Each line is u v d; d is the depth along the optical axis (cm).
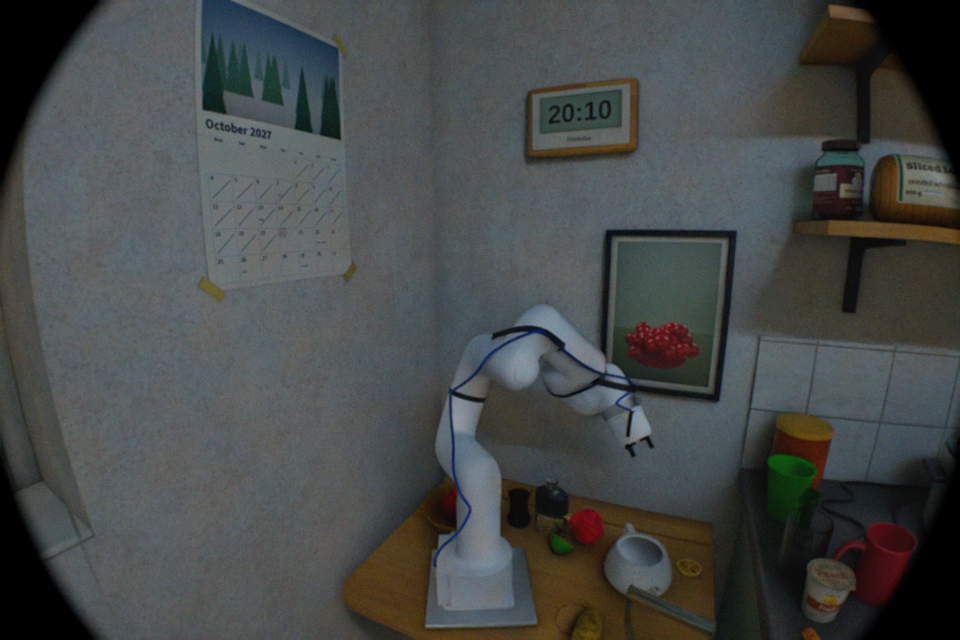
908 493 74.1
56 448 44.9
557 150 93.0
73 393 43.3
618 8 84.2
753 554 67.5
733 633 78.5
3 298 46.5
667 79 83.5
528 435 113.3
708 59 79.4
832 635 47.1
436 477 123.9
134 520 50.0
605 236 95.2
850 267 74.8
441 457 80.2
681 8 79.3
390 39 89.3
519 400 112.4
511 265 105.9
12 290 43.3
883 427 77.1
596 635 66.4
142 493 51.0
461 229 109.8
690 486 97.7
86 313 44.3
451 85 103.2
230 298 61.9
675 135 85.2
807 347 81.3
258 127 63.0
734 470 92.8
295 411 74.9
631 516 101.1
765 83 76.1
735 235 82.8
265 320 67.9
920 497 71.0
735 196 82.7
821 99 72.4
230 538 63.6
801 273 80.2
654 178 88.6
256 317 66.3
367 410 93.2
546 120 92.3
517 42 94.5
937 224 55.3
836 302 78.3
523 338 72.2
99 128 43.2
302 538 77.8
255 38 60.2
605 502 107.0
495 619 72.6
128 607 48.2
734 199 82.9
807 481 68.2
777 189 79.2
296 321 73.7
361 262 87.8
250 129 61.8
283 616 73.7
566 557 88.6
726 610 90.3
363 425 92.3
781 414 82.3
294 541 76.0
